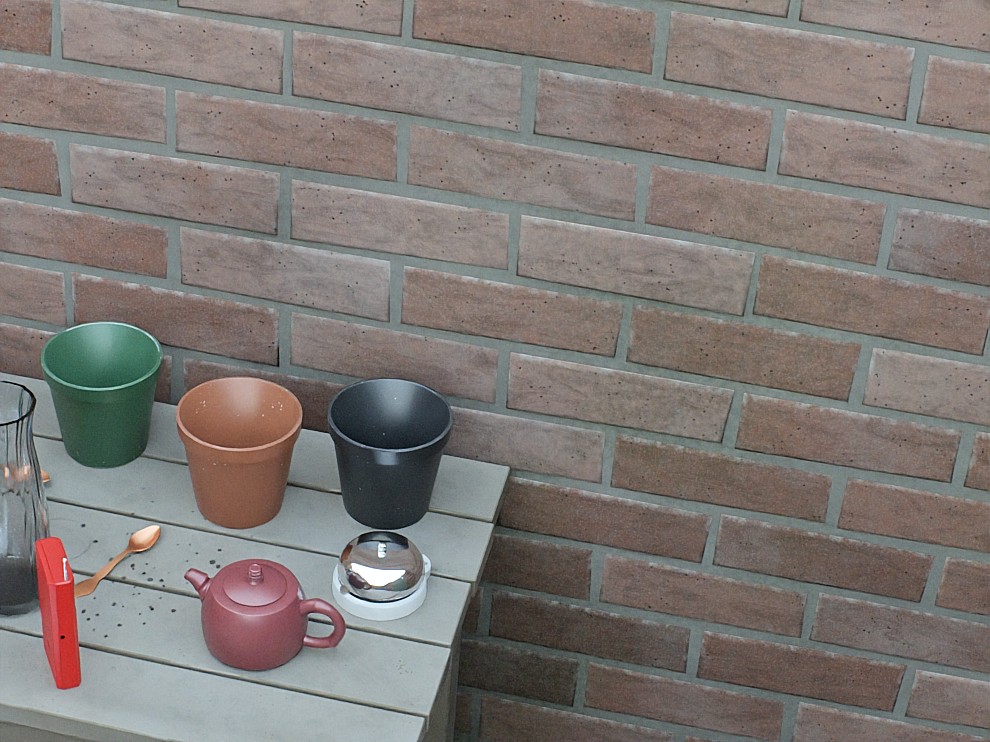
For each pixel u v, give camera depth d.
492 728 2.287
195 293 2.050
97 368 2.050
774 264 1.898
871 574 2.069
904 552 2.047
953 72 1.759
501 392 2.041
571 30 1.812
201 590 1.801
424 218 1.948
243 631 1.767
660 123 1.844
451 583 1.912
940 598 2.068
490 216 1.933
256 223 1.986
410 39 1.851
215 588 1.789
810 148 1.827
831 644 2.131
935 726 2.164
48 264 2.067
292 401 1.952
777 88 1.801
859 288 1.894
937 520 2.018
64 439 2.014
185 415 1.940
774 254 1.896
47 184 2.012
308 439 2.076
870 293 1.895
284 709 1.761
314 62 1.879
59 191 2.015
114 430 1.981
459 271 1.974
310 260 1.998
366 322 2.028
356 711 1.766
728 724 2.217
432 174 1.921
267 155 1.944
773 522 2.061
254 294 2.033
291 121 1.919
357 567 1.855
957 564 2.041
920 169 1.816
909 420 1.964
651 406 2.010
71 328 2.019
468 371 2.034
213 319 2.059
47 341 2.117
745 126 1.828
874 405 1.960
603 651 2.194
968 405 1.939
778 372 1.962
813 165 1.836
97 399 1.945
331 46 1.866
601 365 2.000
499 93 1.861
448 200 1.934
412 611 1.874
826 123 1.811
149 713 1.743
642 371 1.994
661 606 2.145
